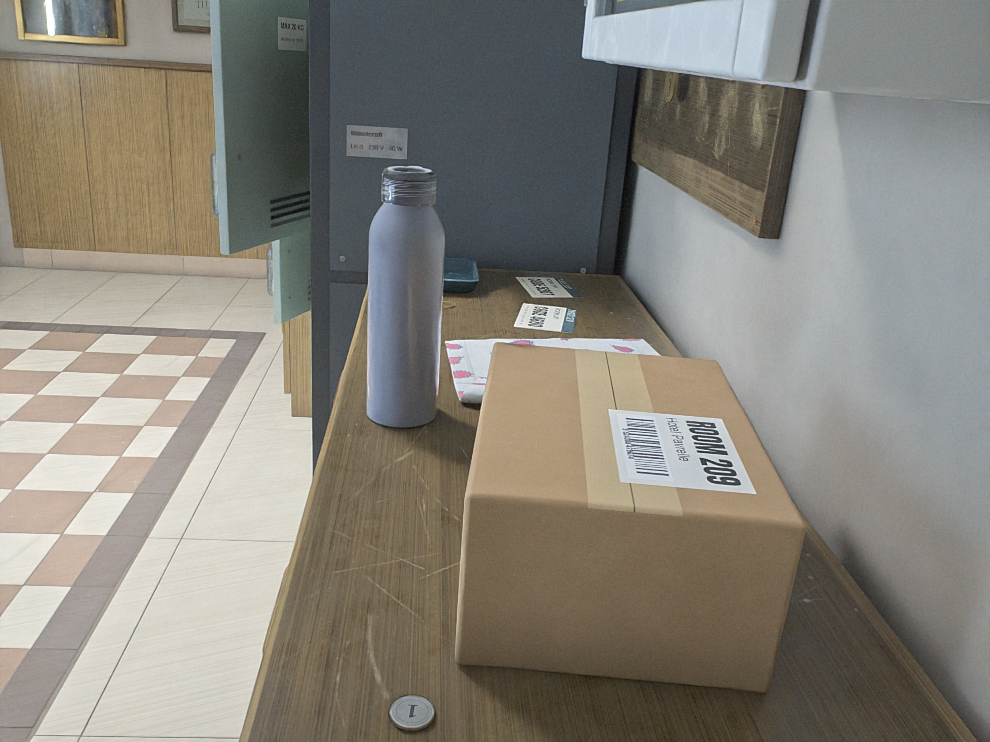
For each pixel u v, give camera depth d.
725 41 0.334
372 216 1.306
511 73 1.243
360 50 1.220
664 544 0.441
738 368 0.858
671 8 0.415
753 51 0.304
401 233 0.701
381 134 1.263
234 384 2.921
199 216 4.030
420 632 0.503
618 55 0.531
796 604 0.554
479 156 1.283
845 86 0.300
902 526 0.554
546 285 1.252
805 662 0.500
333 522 0.610
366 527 0.606
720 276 0.922
